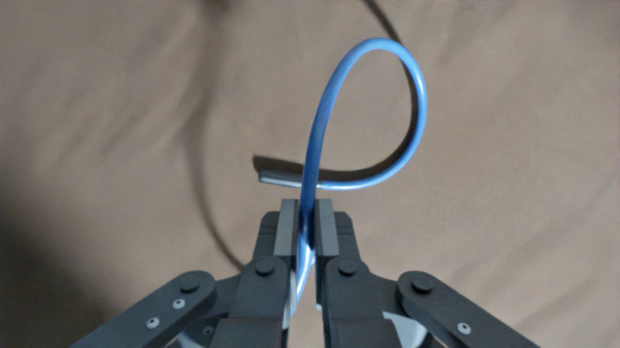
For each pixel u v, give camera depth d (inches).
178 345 3.37
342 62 5.61
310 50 8.39
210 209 8.66
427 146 8.91
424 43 8.58
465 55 8.70
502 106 8.93
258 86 8.39
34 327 8.68
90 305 8.72
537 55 8.84
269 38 8.28
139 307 2.87
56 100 8.07
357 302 2.94
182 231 8.67
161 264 8.73
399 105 8.72
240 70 8.31
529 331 9.79
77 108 8.13
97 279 8.65
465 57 8.70
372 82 8.60
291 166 8.69
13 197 8.26
